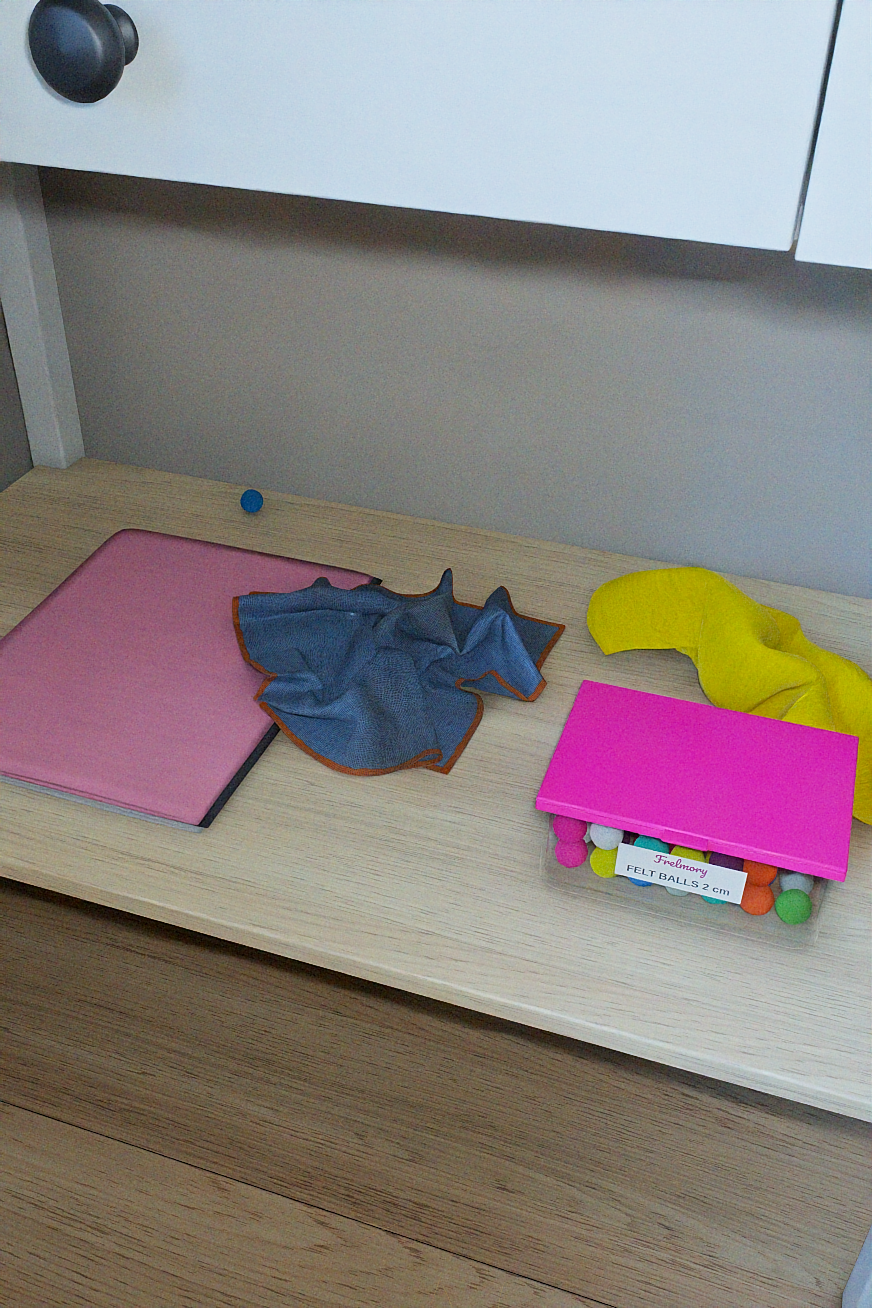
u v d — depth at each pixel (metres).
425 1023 0.903
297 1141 0.823
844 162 0.375
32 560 0.999
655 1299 0.742
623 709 0.735
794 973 0.667
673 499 1.038
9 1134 0.823
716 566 1.061
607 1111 0.846
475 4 0.383
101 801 0.755
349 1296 0.740
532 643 0.914
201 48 0.419
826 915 0.702
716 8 0.363
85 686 0.845
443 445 1.080
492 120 0.401
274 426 1.126
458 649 0.883
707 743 0.710
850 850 0.745
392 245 0.992
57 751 0.788
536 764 0.804
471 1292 0.743
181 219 1.039
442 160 0.414
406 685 0.840
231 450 1.157
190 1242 0.765
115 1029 0.894
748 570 1.053
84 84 0.406
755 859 0.645
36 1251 0.759
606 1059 0.880
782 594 0.978
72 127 0.450
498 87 0.395
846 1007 0.649
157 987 0.925
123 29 0.420
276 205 1.005
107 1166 0.806
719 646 0.826
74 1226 0.772
